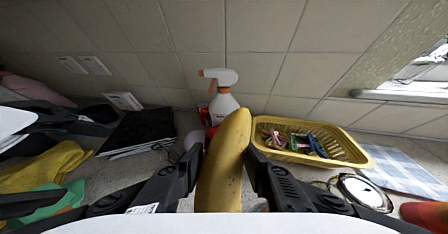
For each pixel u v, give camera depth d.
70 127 0.131
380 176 0.236
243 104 0.400
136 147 0.288
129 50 0.331
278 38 0.229
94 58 0.374
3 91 0.429
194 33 0.256
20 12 0.314
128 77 0.425
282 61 0.261
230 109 0.276
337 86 0.283
